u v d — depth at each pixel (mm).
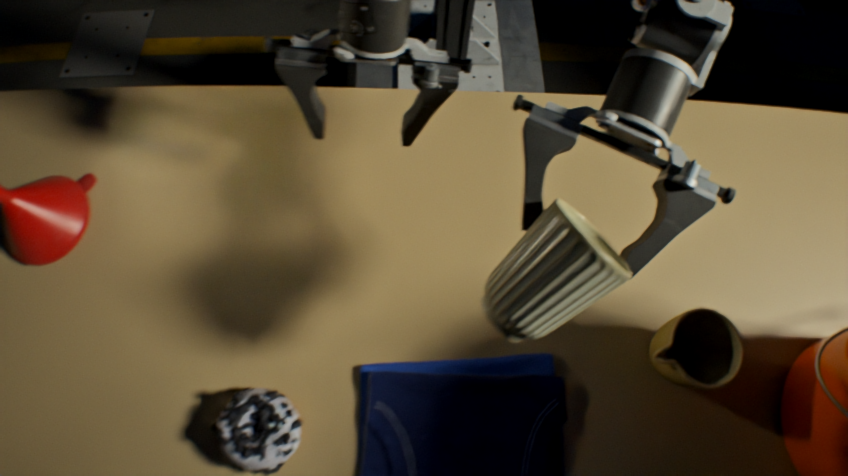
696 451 468
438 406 472
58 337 492
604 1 1610
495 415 471
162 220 543
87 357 486
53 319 499
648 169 580
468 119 599
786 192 574
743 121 609
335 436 468
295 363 492
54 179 537
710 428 476
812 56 1568
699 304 522
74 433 458
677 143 594
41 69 1474
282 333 502
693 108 613
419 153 580
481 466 454
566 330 510
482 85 897
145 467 451
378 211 553
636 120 330
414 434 463
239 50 1503
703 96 1484
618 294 525
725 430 475
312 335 502
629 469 462
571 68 1505
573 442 471
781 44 1579
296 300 515
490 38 922
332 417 475
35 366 480
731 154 591
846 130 612
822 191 576
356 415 476
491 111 603
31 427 458
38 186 506
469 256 536
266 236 539
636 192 569
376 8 352
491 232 547
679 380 434
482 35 915
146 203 550
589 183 571
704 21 325
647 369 497
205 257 529
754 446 469
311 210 551
